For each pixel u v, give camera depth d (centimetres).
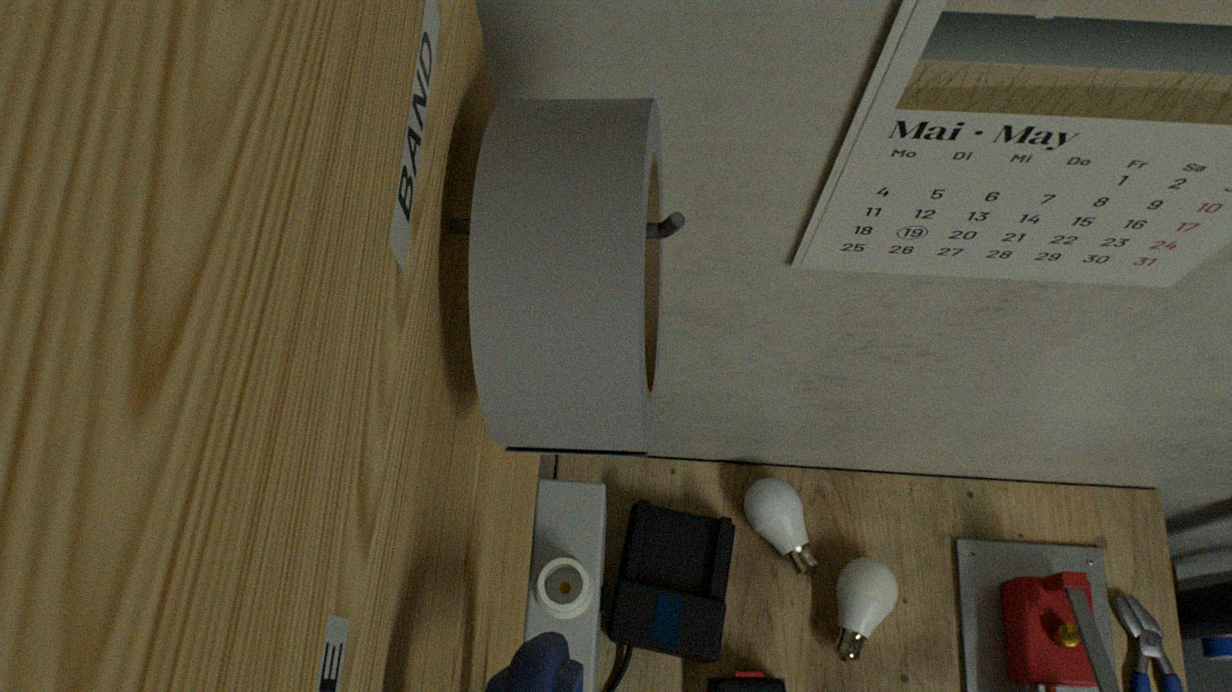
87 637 10.2
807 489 101.8
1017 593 92.6
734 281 59.6
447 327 29.0
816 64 39.2
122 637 11.0
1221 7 33.9
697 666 95.7
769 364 73.6
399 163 22.3
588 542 78.6
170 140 11.5
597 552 78.3
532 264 25.9
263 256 14.5
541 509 79.6
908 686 94.6
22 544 9.0
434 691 30.4
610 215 25.8
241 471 14.2
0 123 8.4
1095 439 86.3
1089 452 90.4
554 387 27.0
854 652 92.1
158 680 11.9
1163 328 62.0
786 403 82.6
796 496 97.1
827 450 96.4
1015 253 52.7
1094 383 72.6
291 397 16.0
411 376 24.6
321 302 17.3
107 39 10.0
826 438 92.3
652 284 35.0
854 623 92.7
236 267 13.6
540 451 31.1
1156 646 94.1
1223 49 35.9
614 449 30.0
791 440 93.9
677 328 67.8
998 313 61.5
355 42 18.5
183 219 11.9
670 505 101.5
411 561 26.0
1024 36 36.1
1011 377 72.6
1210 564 143.7
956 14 35.3
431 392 27.2
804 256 54.8
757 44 38.3
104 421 10.4
